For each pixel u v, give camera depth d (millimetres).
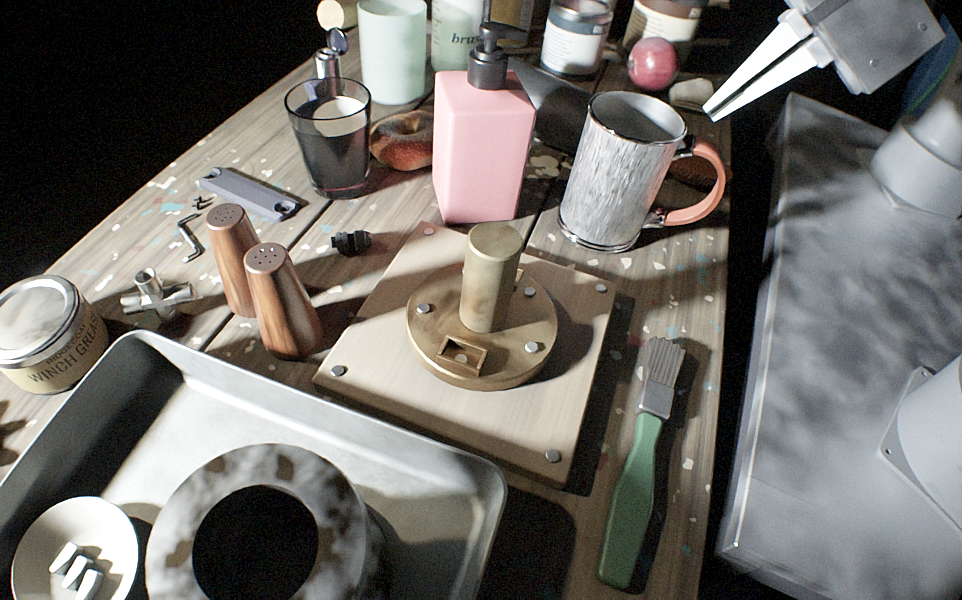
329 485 239
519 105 411
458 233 468
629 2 923
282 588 287
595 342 400
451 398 360
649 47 653
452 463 318
